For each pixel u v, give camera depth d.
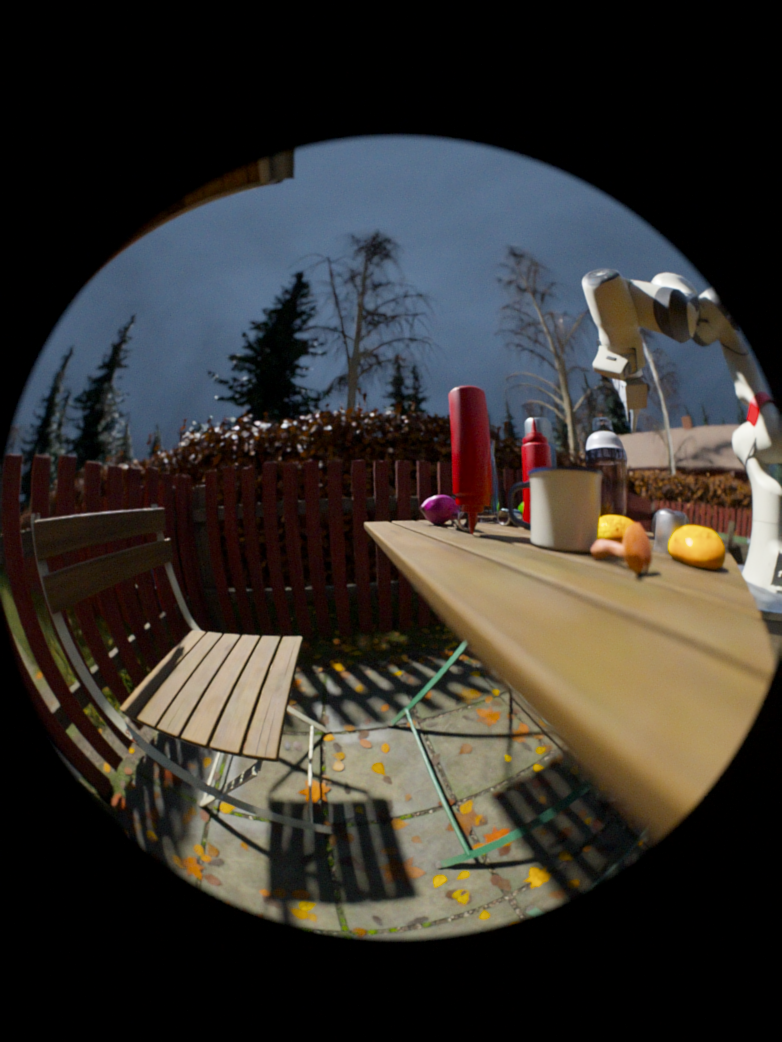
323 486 1.733
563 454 2.189
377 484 1.093
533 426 0.331
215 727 0.190
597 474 0.150
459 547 0.229
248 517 0.964
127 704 0.118
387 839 0.205
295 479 0.997
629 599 0.069
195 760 0.282
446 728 0.605
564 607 0.077
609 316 0.119
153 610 0.535
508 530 0.354
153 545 0.337
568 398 4.134
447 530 0.363
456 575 0.132
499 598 0.095
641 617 0.054
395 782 0.398
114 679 0.220
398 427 1.680
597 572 0.114
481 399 0.255
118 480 0.362
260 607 1.034
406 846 0.182
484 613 0.083
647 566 0.091
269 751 0.182
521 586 0.107
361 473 1.067
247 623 1.025
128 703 0.122
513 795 0.288
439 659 1.027
